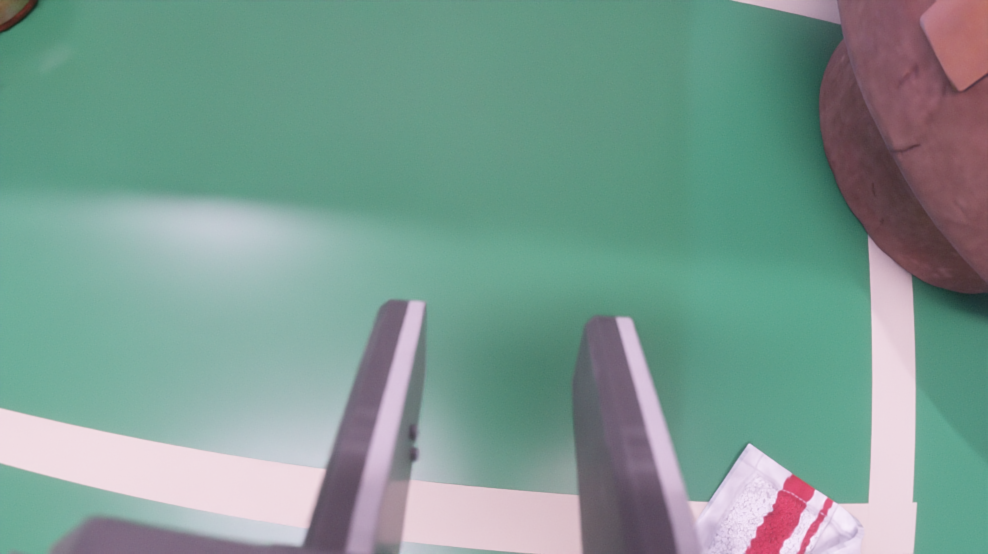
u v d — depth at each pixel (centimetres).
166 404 28.2
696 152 32.4
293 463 27.9
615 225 31.2
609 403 9.2
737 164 32.3
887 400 29.8
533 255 30.7
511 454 28.5
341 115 31.9
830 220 31.9
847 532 27.7
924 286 31.4
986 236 18.7
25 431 27.3
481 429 28.7
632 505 7.4
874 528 28.3
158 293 29.4
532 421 28.9
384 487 7.2
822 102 32.4
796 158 32.6
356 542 6.5
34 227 29.8
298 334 29.3
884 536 28.2
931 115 18.4
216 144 31.3
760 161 32.4
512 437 28.7
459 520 27.7
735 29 34.3
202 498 27.3
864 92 22.0
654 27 34.0
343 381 28.9
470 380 29.2
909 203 27.1
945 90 17.2
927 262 29.1
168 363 28.6
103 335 28.7
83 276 29.3
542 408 29.1
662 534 6.9
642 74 33.3
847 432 29.4
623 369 9.9
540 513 28.0
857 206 31.0
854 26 21.5
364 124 31.8
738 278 30.9
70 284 29.2
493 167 31.6
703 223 31.5
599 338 10.7
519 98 32.6
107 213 30.2
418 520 27.7
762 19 34.6
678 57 33.6
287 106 31.9
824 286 31.1
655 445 8.3
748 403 29.5
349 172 31.2
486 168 31.6
